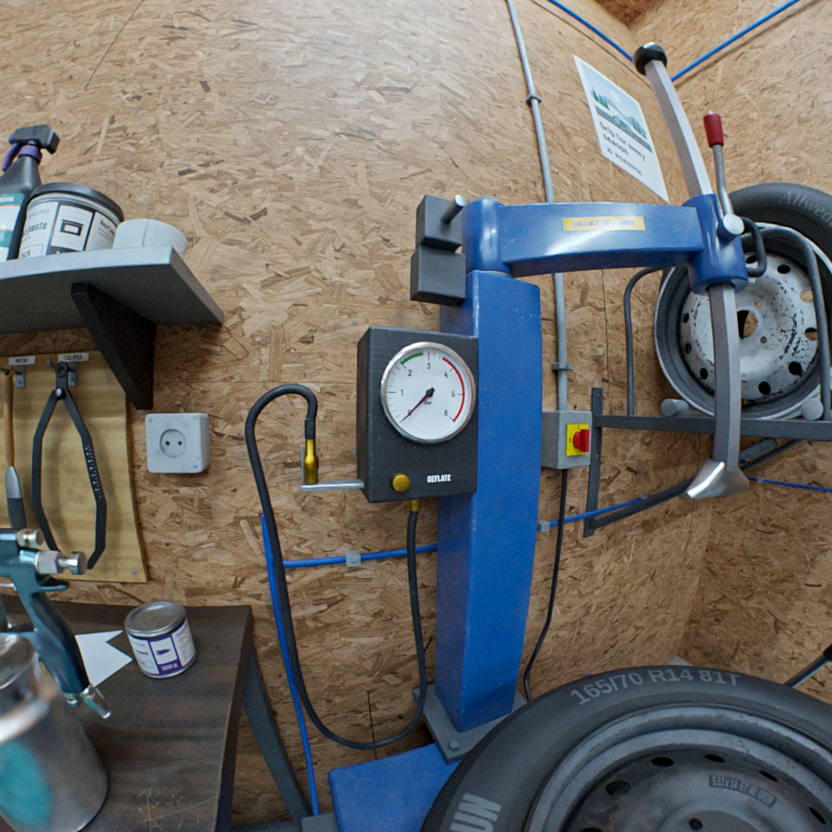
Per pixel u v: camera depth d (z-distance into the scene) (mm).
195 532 414
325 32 412
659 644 1001
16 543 97
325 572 496
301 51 402
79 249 213
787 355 356
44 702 89
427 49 506
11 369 250
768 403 411
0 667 75
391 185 504
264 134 407
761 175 705
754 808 102
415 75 501
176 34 289
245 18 338
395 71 483
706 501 1039
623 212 360
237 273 421
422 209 370
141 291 257
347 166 471
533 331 431
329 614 500
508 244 422
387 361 339
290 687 449
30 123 206
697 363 532
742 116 673
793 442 722
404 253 522
